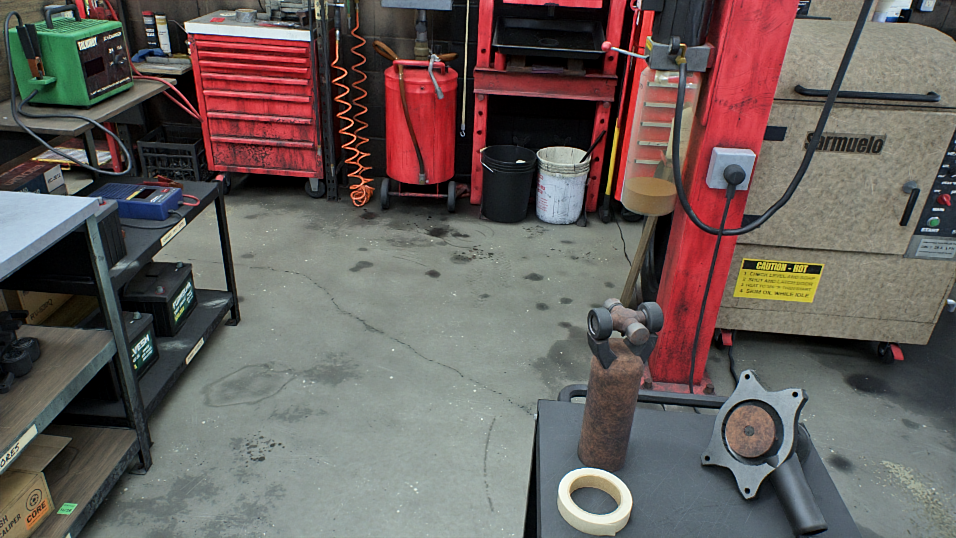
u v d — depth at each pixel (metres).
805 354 2.907
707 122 2.181
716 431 1.106
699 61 2.111
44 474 1.963
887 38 2.414
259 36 3.644
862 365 2.857
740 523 1.016
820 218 2.529
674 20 2.064
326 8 3.594
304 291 3.172
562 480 1.039
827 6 2.953
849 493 2.228
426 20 3.696
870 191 2.468
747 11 2.022
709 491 1.067
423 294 3.196
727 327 2.802
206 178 4.224
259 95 3.786
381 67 4.157
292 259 3.439
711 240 2.368
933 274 2.626
